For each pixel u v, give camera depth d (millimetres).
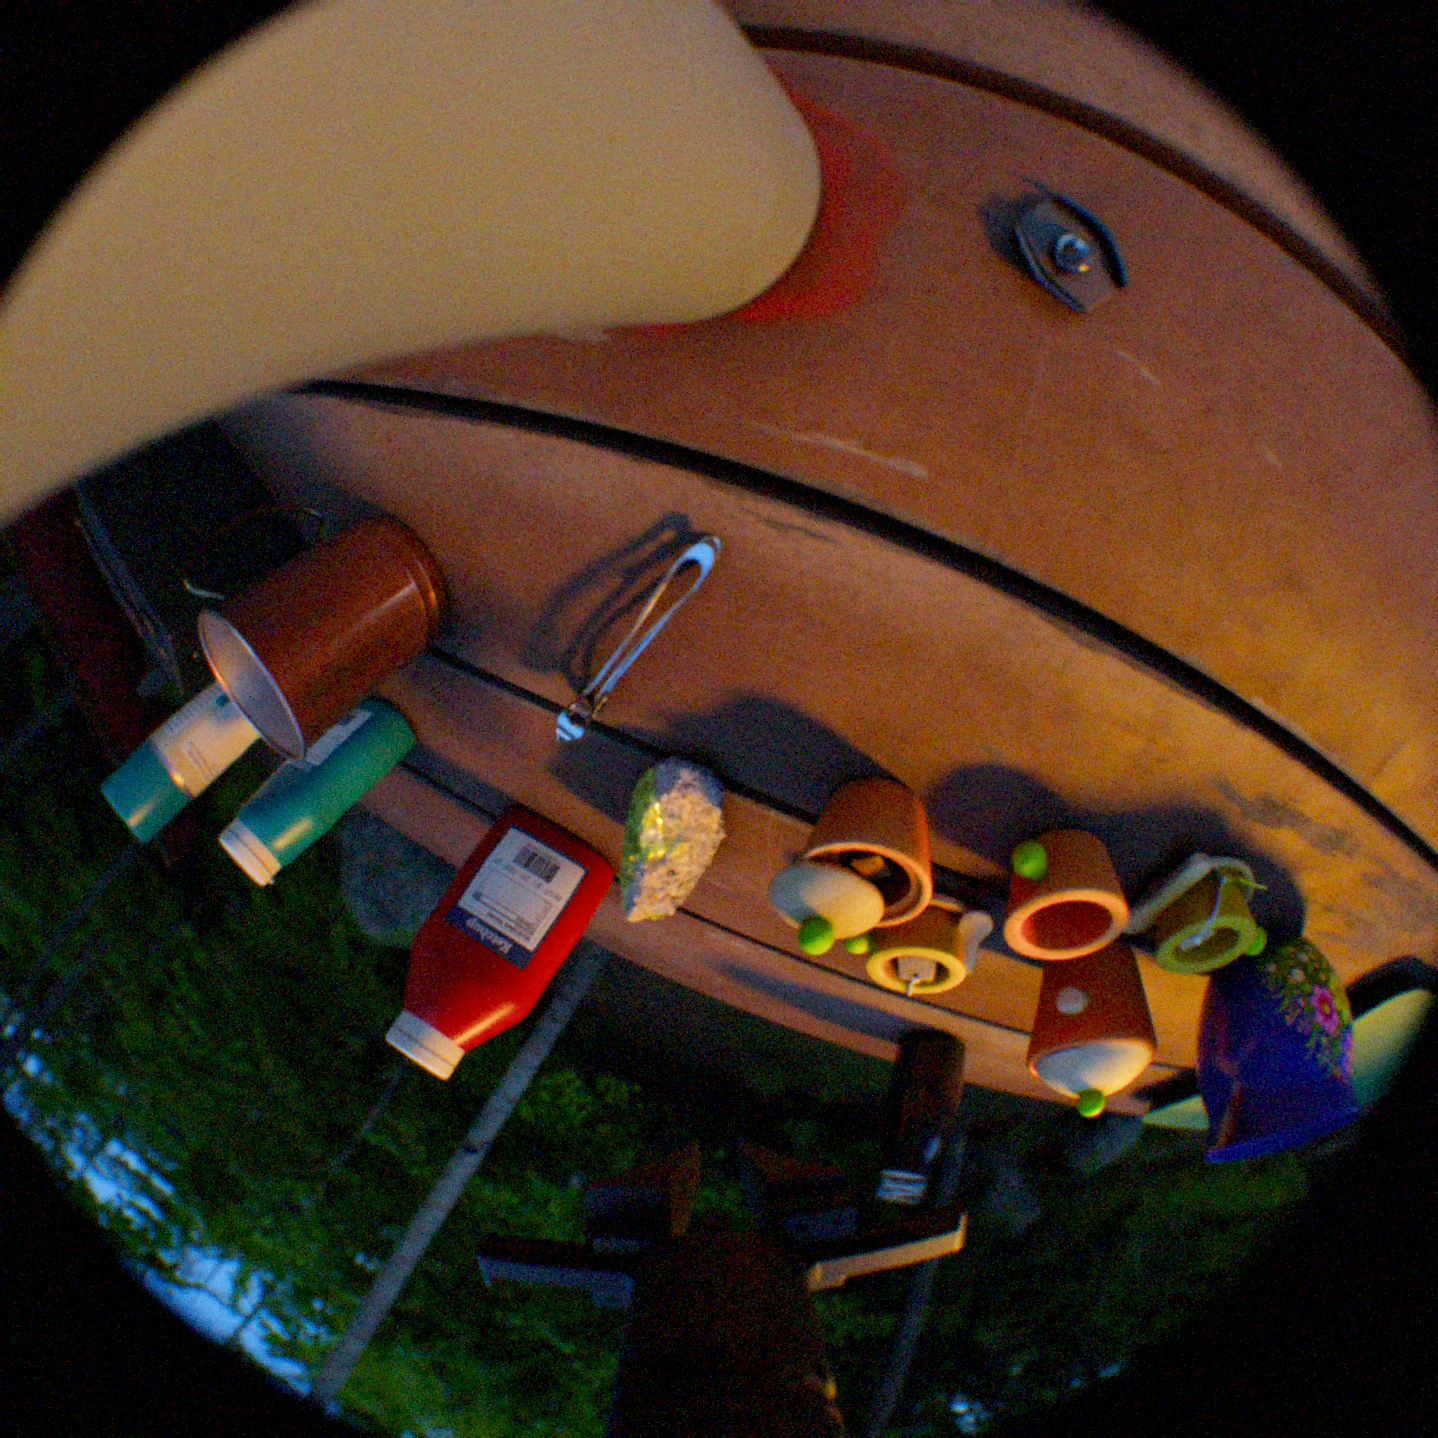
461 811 409
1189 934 163
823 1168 141
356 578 213
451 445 206
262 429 242
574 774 312
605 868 350
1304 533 97
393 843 2625
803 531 176
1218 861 166
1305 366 71
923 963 250
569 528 211
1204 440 103
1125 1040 174
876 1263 111
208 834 5215
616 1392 58
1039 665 169
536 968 290
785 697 221
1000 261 102
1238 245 64
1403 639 86
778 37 80
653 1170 155
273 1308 2123
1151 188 68
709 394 159
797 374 145
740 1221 2994
